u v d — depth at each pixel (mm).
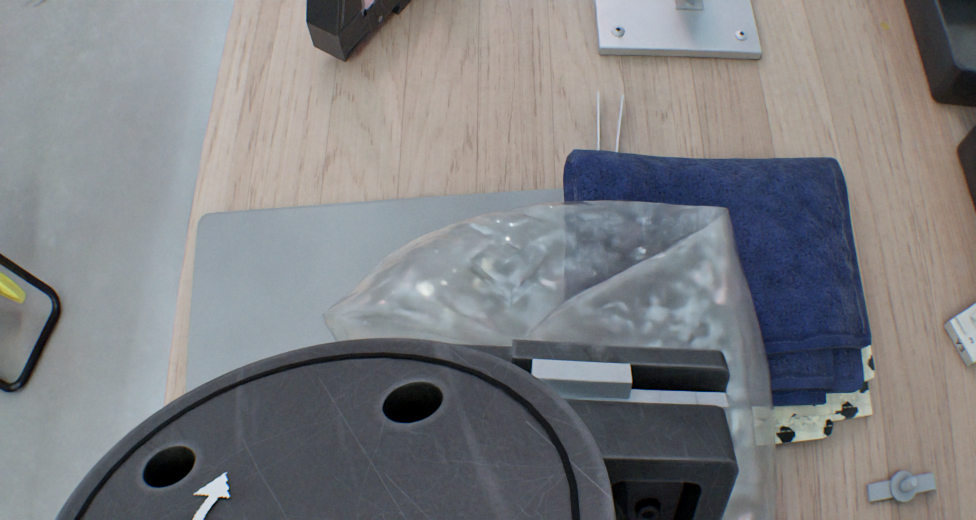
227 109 477
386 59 486
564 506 71
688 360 190
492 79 476
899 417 383
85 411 1303
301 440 86
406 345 97
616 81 473
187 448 88
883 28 485
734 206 400
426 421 85
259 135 468
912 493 361
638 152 452
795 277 384
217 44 1611
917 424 380
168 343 1350
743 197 401
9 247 1441
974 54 473
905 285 412
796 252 389
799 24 487
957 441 374
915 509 362
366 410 88
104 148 1522
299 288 423
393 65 484
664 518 198
